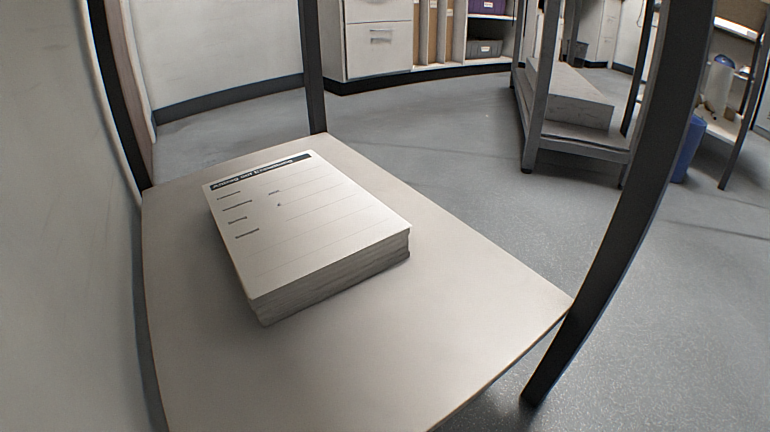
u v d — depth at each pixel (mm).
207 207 553
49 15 245
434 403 285
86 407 165
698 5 149
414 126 1463
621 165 1195
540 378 437
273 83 1993
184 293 389
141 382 298
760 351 453
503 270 427
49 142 244
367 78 1921
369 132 1406
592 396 472
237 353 324
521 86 1563
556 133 1031
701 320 562
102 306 282
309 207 458
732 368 445
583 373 511
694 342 520
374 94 1912
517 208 937
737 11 965
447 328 356
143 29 1360
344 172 647
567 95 1083
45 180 222
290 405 280
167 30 1447
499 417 463
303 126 1489
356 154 713
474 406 482
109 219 412
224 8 1577
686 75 181
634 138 924
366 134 1388
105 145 489
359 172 646
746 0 708
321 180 519
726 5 969
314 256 377
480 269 430
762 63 719
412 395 292
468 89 2037
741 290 611
